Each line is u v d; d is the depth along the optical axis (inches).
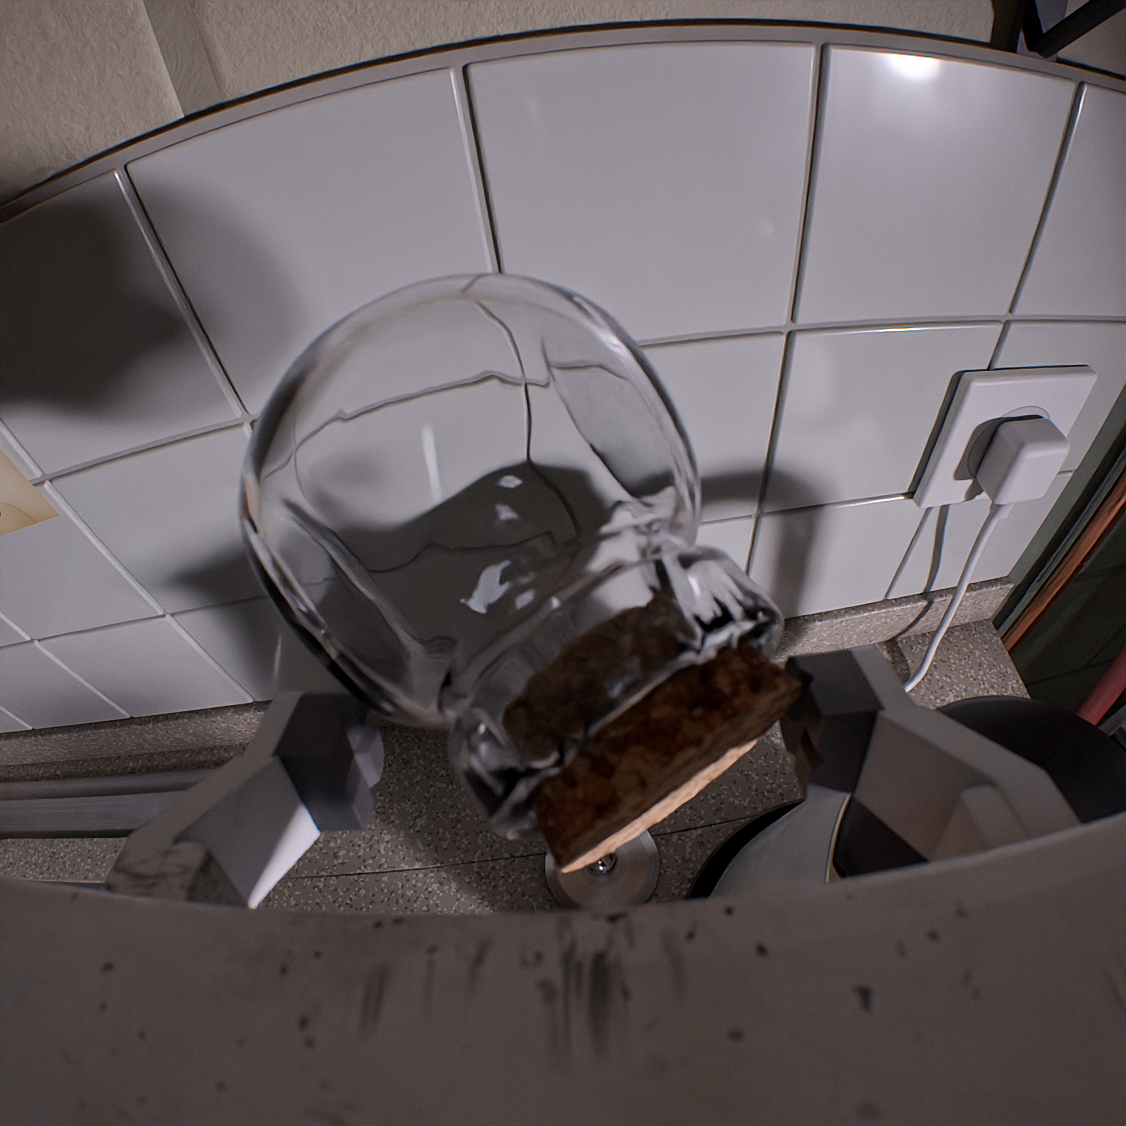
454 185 6.62
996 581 15.47
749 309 8.46
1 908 2.02
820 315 8.62
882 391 9.85
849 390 9.78
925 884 1.97
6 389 7.35
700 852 14.08
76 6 4.14
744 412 9.97
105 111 5.24
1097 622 20.37
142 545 10.41
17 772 16.70
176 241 6.44
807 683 3.61
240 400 8.61
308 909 13.97
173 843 2.76
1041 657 22.00
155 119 5.51
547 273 7.73
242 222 6.47
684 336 8.86
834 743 3.35
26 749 15.98
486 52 5.49
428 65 5.51
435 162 6.35
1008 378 9.40
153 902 2.17
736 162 6.70
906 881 2.00
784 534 12.70
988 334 8.98
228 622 12.63
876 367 9.43
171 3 4.54
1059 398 9.78
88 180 5.55
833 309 8.54
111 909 2.10
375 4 5.11
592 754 2.93
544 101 5.94
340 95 5.55
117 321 7.06
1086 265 7.89
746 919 1.98
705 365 9.15
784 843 8.28
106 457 8.89
